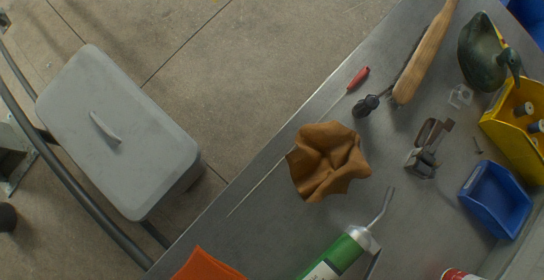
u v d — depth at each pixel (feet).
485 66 2.207
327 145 2.318
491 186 2.362
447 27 2.353
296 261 2.256
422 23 2.547
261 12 5.568
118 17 5.463
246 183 2.317
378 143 2.393
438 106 2.453
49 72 5.279
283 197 2.314
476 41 2.235
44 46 5.342
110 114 3.112
